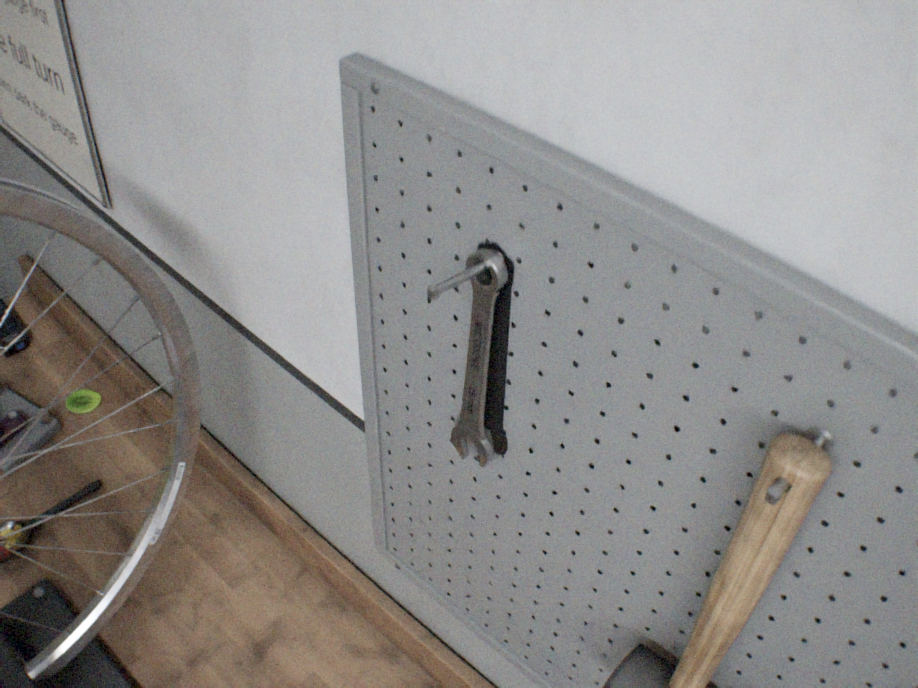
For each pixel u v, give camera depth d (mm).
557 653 767
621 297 491
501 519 713
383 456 808
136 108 854
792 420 446
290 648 1037
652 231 446
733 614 485
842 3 335
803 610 510
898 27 323
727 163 417
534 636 781
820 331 402
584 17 432
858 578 464
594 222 477
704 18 385
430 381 714
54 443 1251
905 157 349
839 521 455
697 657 529
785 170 396
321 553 1059
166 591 1085
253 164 741
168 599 1077
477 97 515
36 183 1230
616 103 446
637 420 534
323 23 579
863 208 376
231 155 761
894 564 440
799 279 406
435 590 880
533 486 654
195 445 906
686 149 430
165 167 873
